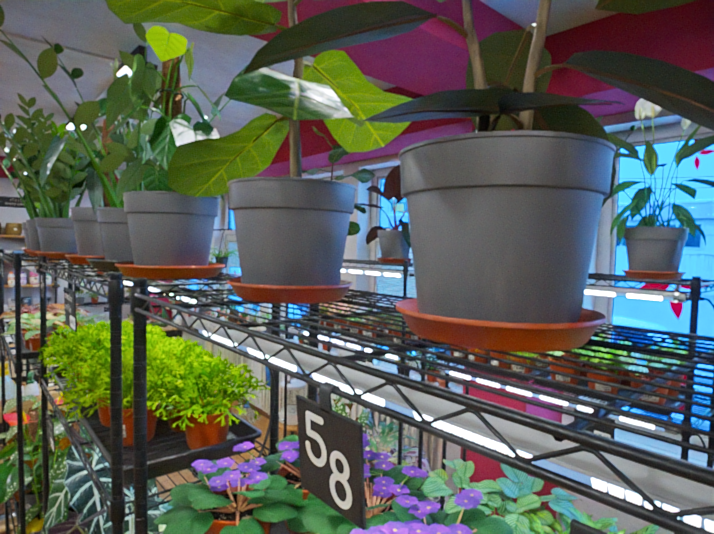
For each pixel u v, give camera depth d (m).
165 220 0.907
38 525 1.704
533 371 1.698
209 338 0.456
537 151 0.310
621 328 0.450
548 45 2.171
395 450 2.366
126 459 0.925
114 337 0.759
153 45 0.908
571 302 0.343
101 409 1.077
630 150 1.373
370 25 0.409
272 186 0.553
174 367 0.958
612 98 2.079
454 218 0.338
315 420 0.318
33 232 1.902
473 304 0.340
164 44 0.920
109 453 0.952
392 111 0.324
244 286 0.571
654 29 1.832
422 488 1.957
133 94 0.912
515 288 0.329
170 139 0.914
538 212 0.319
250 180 0.561
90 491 1.308
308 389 0.863
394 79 2.183
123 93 0.935
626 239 1.409
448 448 3.143
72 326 0.956
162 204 0.898
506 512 1.742
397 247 2.154
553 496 1.734
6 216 6.046
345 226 0.615
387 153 3.473
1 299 2.297
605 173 0.335
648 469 0.224
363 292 0.766
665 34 1.803
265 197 0.556
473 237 0.332
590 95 2.050
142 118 0.940
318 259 0.582
